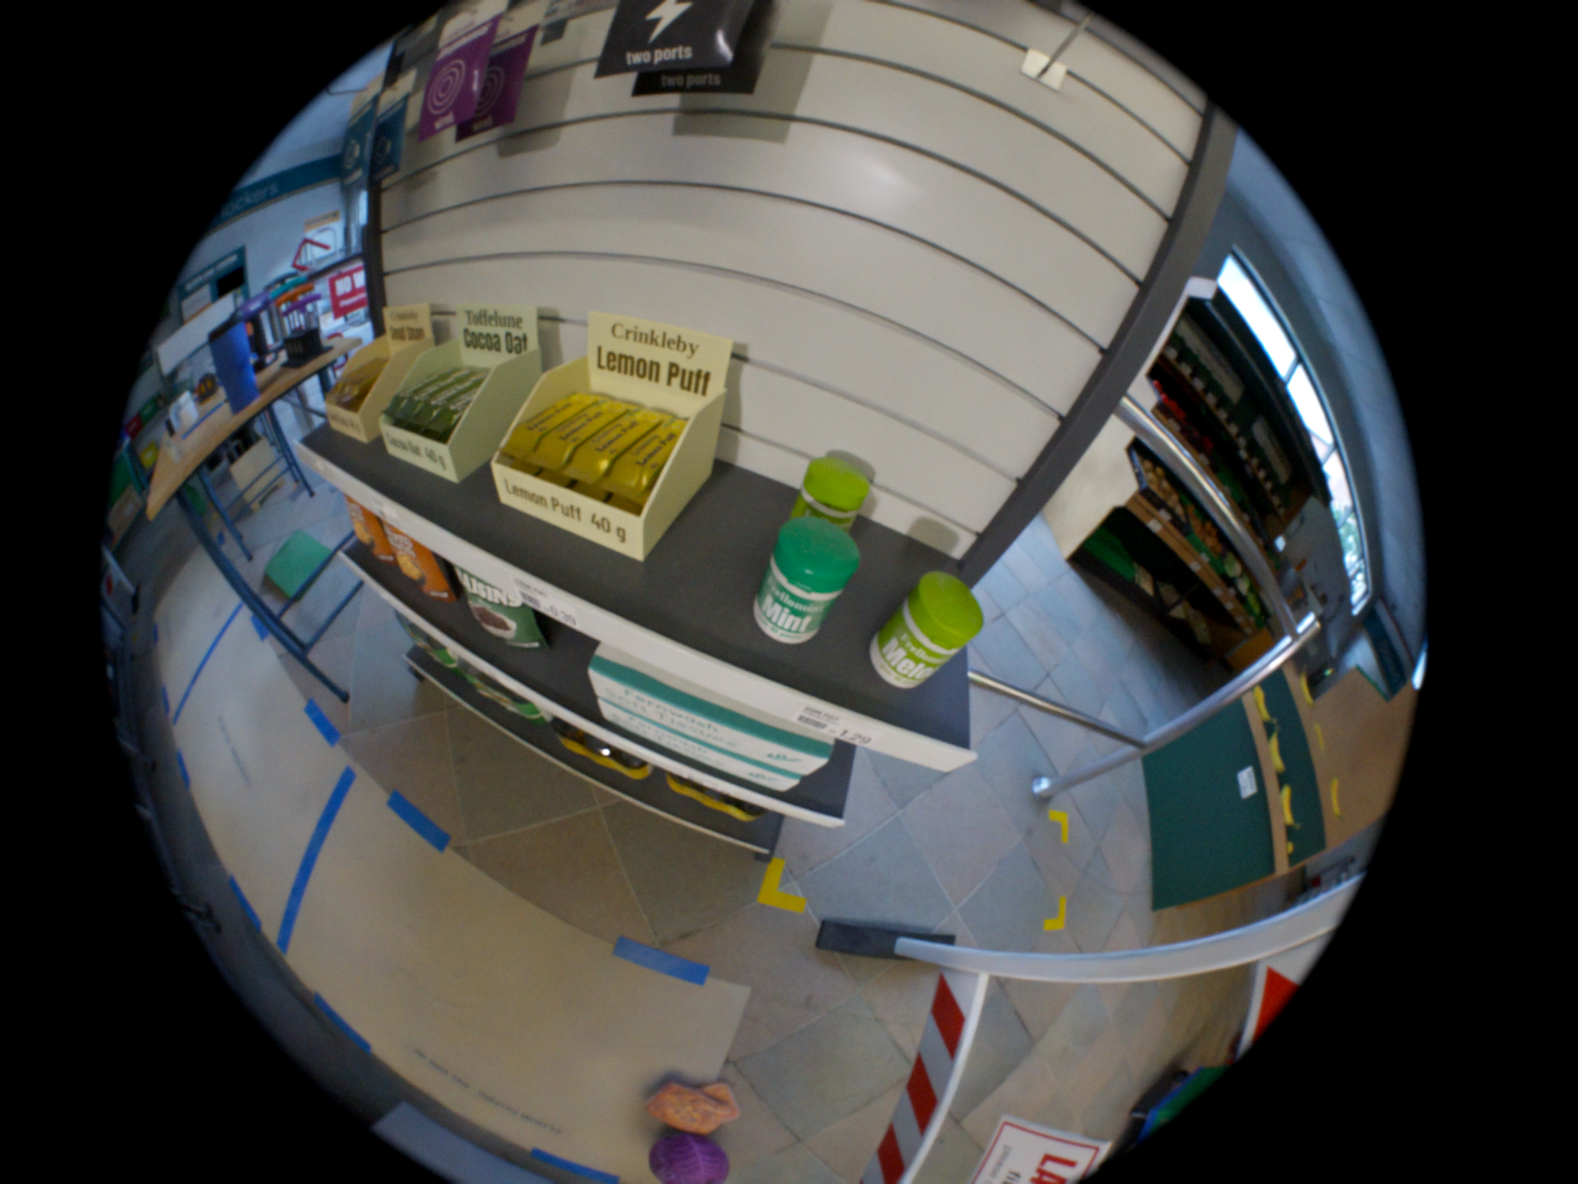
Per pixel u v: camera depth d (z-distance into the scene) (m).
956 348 0.247
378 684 0.673
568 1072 0.286
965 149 0.125
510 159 0.166
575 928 0.524
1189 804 0.753
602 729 0.399
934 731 0.249
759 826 0.659
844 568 0.215
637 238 0.239
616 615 0.248
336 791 0.463
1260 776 0.461
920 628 0.223
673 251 0.245
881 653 0.261
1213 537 1.421
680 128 0.155
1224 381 1.113
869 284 0.233
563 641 0.460
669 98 0.131
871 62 0.088
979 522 0.353
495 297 0.296
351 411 0.270
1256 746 0.524
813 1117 0.292
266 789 0.329
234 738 0.317
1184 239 0.078
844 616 0.297
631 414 0.292
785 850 0.744
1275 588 0.244
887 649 0.254
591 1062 0.322
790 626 0.249
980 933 0.649
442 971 0.342
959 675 0.287
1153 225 0.093
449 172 0.161
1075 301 0.178
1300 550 1.242
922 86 0.093
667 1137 0.200
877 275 0.226
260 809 0.284
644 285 0.273
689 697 0.314
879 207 0.184
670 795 0.658
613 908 0.578
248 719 0.382
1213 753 0.738
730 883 0.673
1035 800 0.929
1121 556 1.954
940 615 0.212
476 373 0.308
